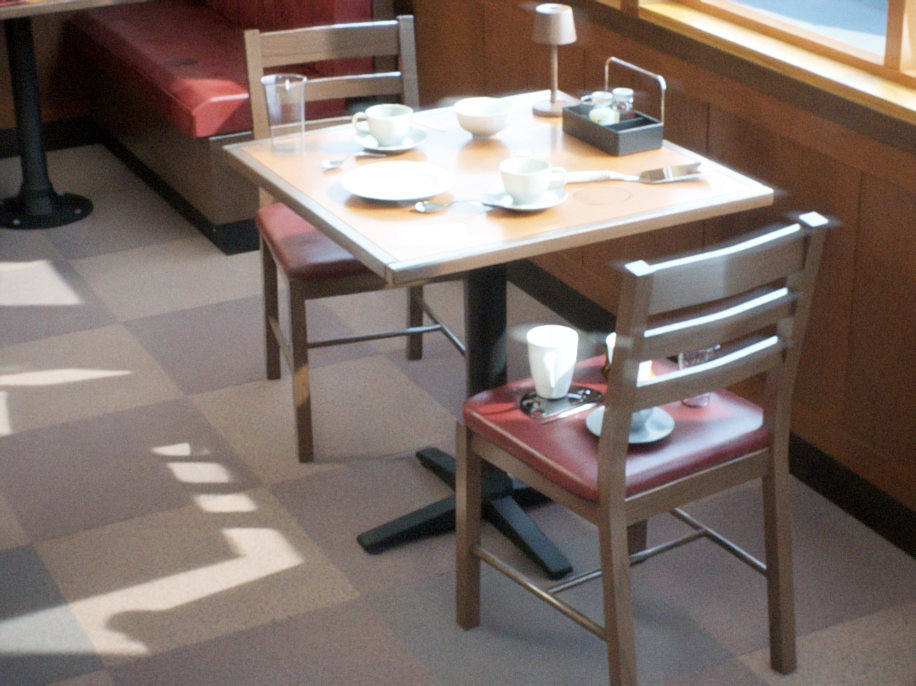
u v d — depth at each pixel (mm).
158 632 3366
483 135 3571
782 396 3037
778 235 2843
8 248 5202
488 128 3547
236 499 3824
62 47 5917
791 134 3641
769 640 3208
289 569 3562
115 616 3418
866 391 3591
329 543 3650
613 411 2822
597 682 3194
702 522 3699
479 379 3568
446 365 4417
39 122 5352
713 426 3066
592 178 3330
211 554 3620
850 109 3454
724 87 3818
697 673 3213
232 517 3754
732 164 3853
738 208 3256
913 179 3335
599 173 3332
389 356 4472
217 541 3666
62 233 5305
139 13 5826
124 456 4012
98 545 3660
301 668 3250
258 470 3940
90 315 4743
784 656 3190
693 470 3003
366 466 3948
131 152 5778
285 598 3465
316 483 3882
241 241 5115
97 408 4236
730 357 2921
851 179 3498
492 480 3654
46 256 5138
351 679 3216
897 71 3450
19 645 3335
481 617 3392
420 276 2991
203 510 3783
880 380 3544
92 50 5688
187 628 3376
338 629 3364
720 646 3289
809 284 2930
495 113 3631
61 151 6014
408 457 3982
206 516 3760
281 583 3515
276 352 4326
